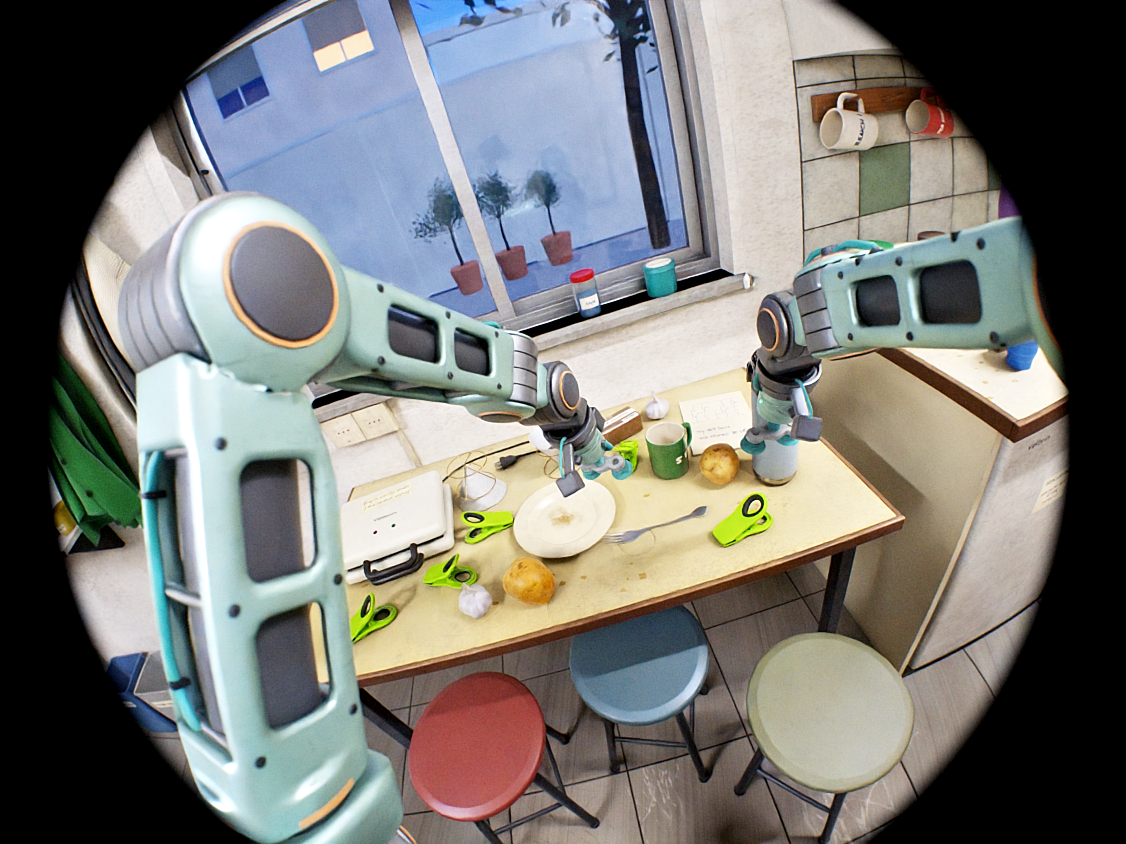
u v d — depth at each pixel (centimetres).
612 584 73.8
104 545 113.1
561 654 144.9
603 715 83.8
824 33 66.2
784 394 47.9
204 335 16.9
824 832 80.7
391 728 89.7
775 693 77.1
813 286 34.8
